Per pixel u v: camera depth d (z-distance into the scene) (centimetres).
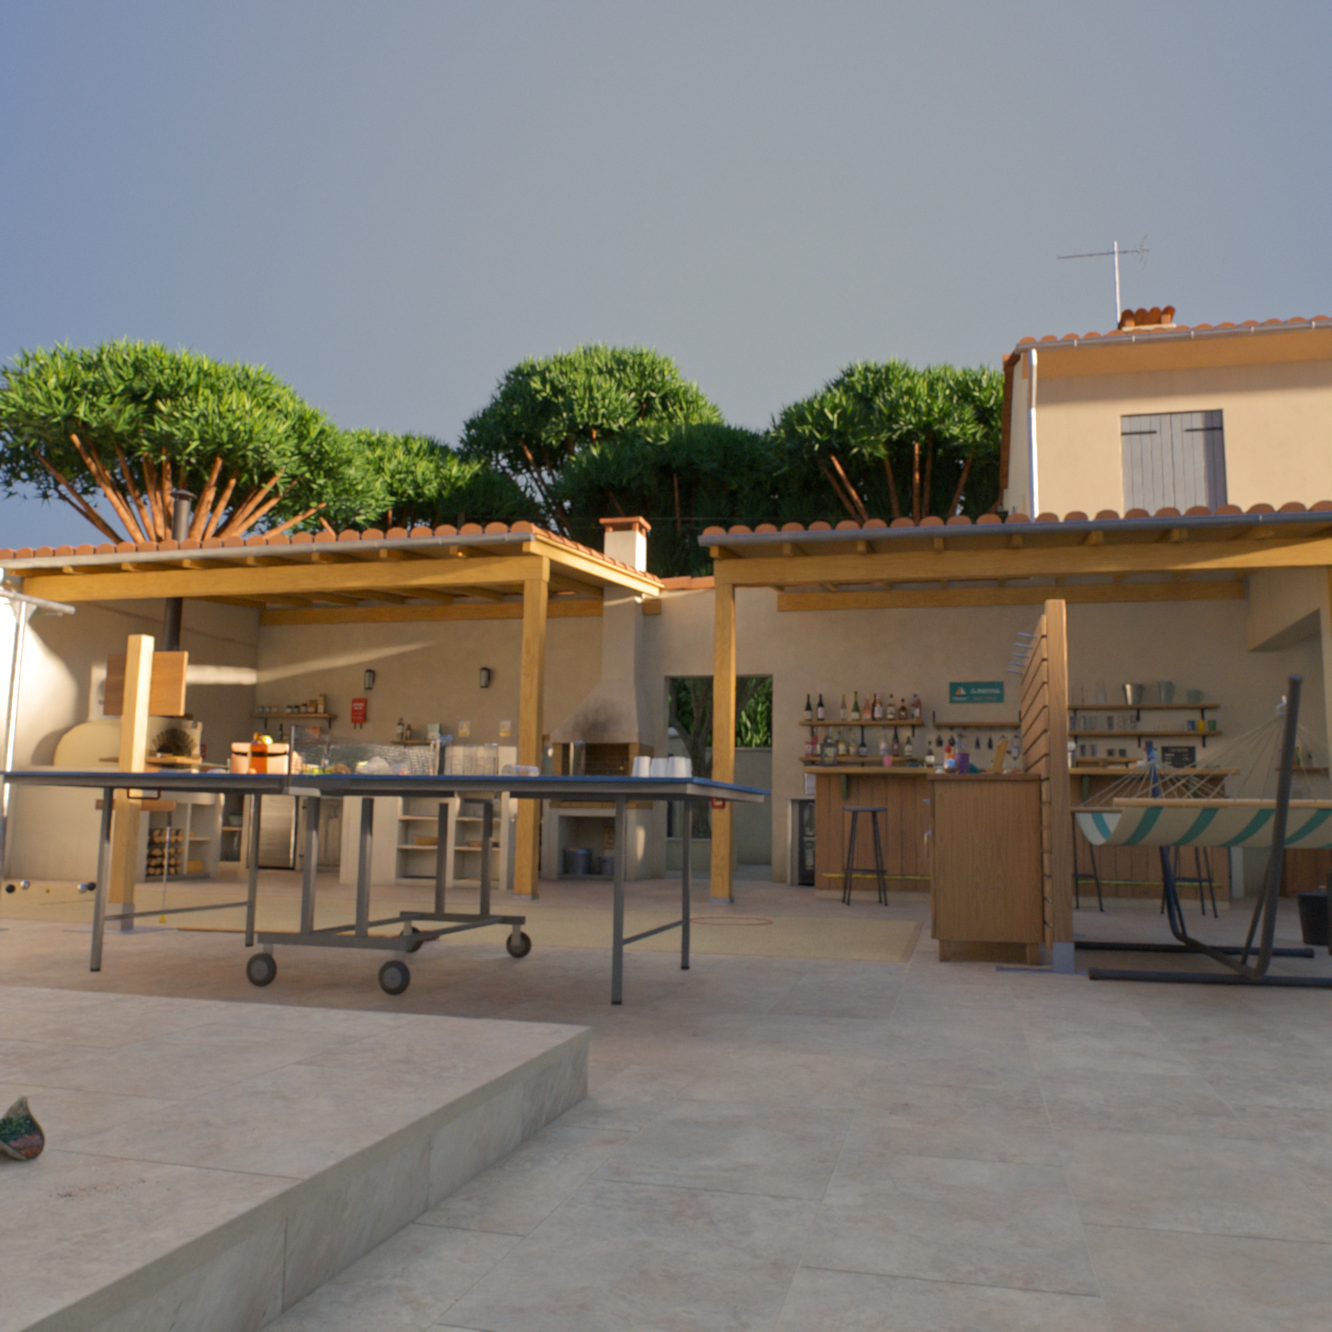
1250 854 1091.8
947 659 1185.5
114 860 593.4
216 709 1305.0
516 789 381.3
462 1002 385.1
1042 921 514.3
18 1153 150.1
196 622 1272.9
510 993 407.1
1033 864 518.5
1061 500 1179.0
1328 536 836.6
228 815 1301.5
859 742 1196.0
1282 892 1059.1
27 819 1015.0
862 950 565.6
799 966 498.5
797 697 1218.0
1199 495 1149.6
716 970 480.9
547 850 1193.2
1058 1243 169.7
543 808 1200.4
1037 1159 213.0
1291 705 378.1
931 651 1190.5
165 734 1042.7
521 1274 155.2
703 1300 147.7
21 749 1028.8
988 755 1162.9
